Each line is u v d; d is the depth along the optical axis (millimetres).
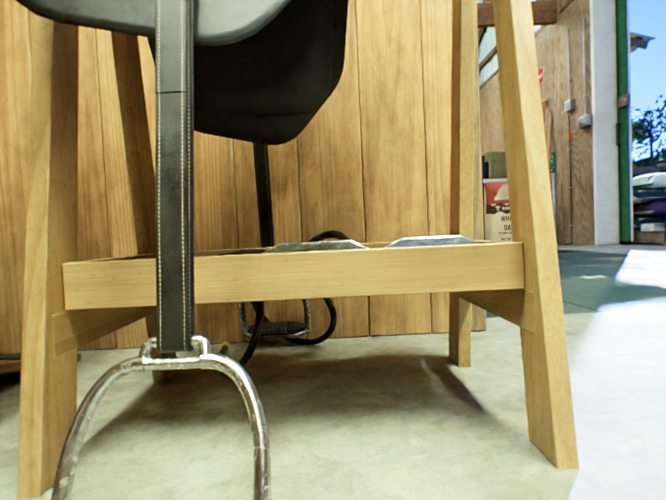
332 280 449
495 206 4356
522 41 453
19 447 402
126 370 310
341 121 927
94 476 430
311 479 407
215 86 736
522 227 455
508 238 4346
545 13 4639
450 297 741
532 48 452
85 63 913
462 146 654
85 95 916
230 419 550
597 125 4077
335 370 727
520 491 374
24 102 914
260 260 446
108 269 444
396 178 934
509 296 495
